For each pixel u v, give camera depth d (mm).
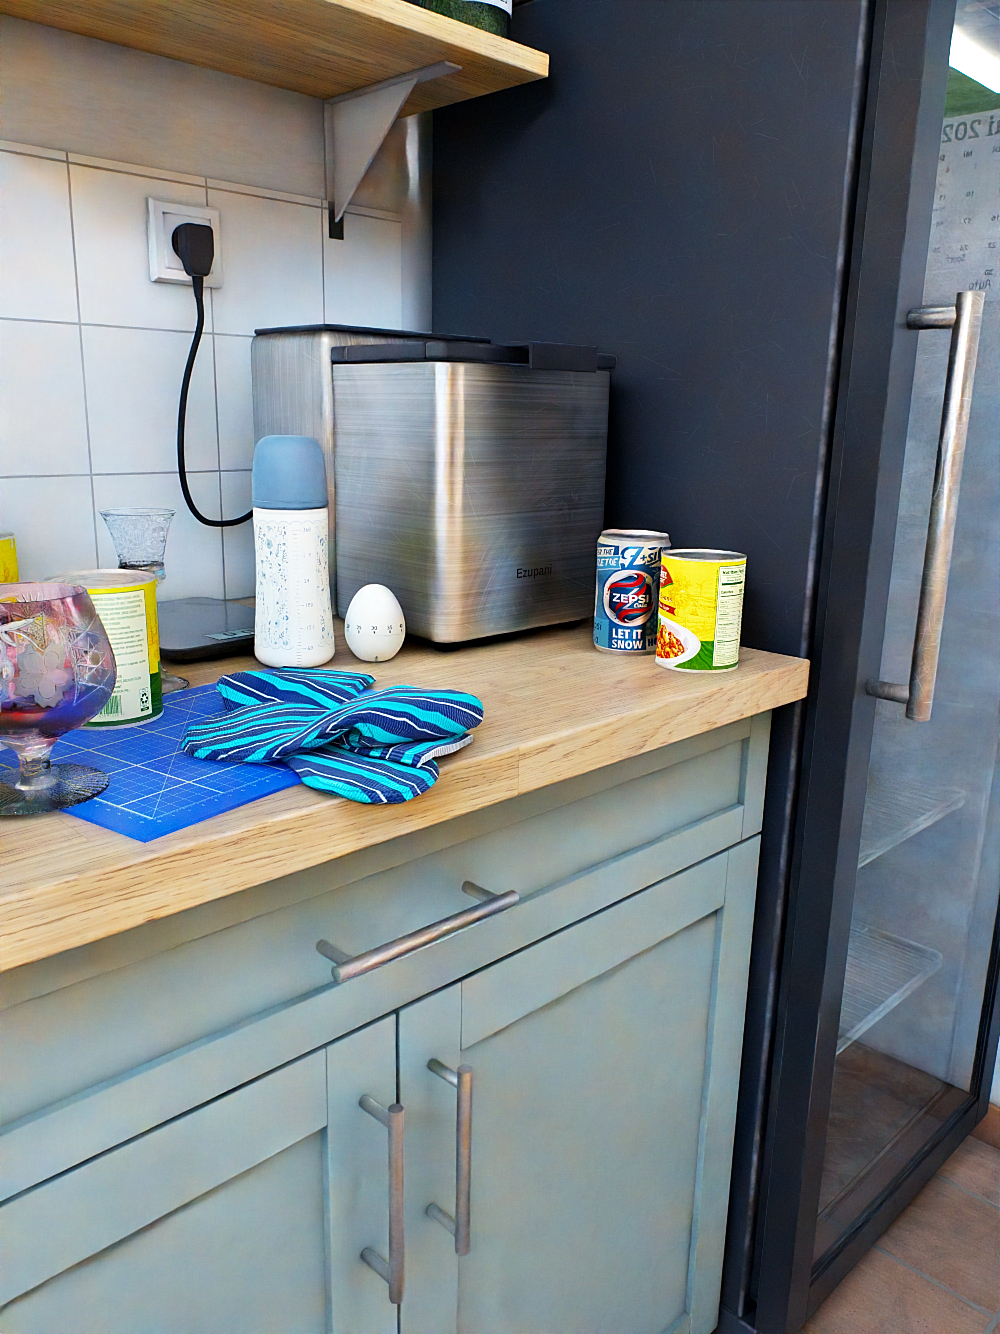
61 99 1001
